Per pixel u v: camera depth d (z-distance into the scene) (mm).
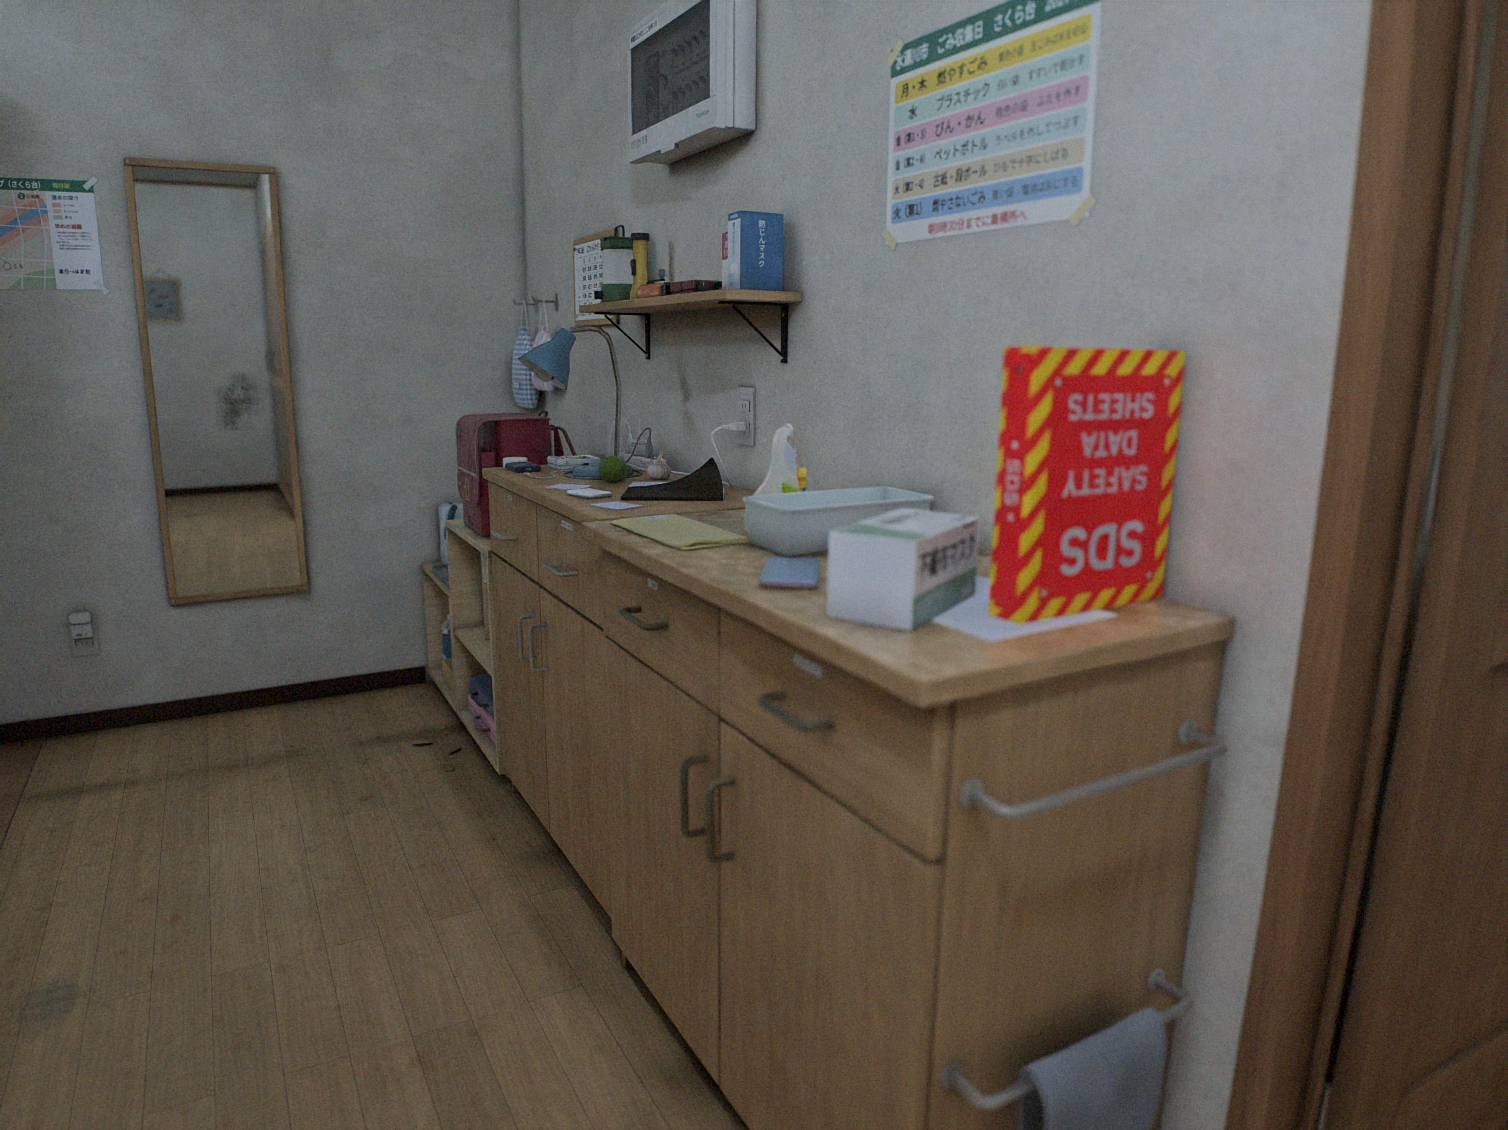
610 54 2630
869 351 1735
